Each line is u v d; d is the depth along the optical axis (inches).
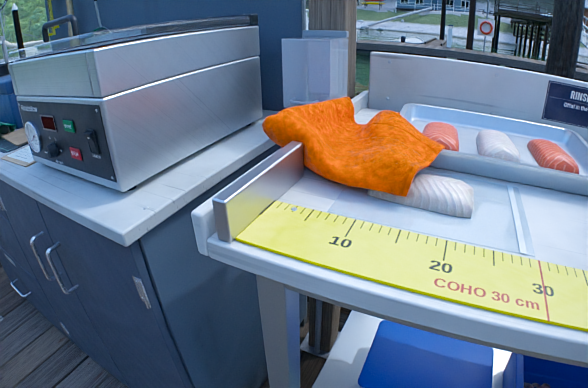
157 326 21.68
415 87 30.06
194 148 25.10
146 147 20.87
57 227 23.57
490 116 25.03
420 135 18.71
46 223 24.72
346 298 11.62
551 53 107.76
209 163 24.74
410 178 14.97
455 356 29.68
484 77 26.67
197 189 22.03
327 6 26.93
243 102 29.56
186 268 23.13
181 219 21.82
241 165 26.19
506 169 17.21
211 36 23.94
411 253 12.41
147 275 19.95
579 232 12.94
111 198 20.38
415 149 17.42
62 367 42.58
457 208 14.57
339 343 36.44
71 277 27.24
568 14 96.06
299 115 19.23
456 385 26.79
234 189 13.46
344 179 16.37
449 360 29.37
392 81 30.83
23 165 25.91
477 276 11.00
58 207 20.24
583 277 10.20
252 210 14.54
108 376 42.69
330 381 32.08
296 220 14.69
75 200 20.23
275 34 32.92
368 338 36.81
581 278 10.17
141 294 20.38
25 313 51.41
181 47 21.57
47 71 18.88
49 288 34.54
